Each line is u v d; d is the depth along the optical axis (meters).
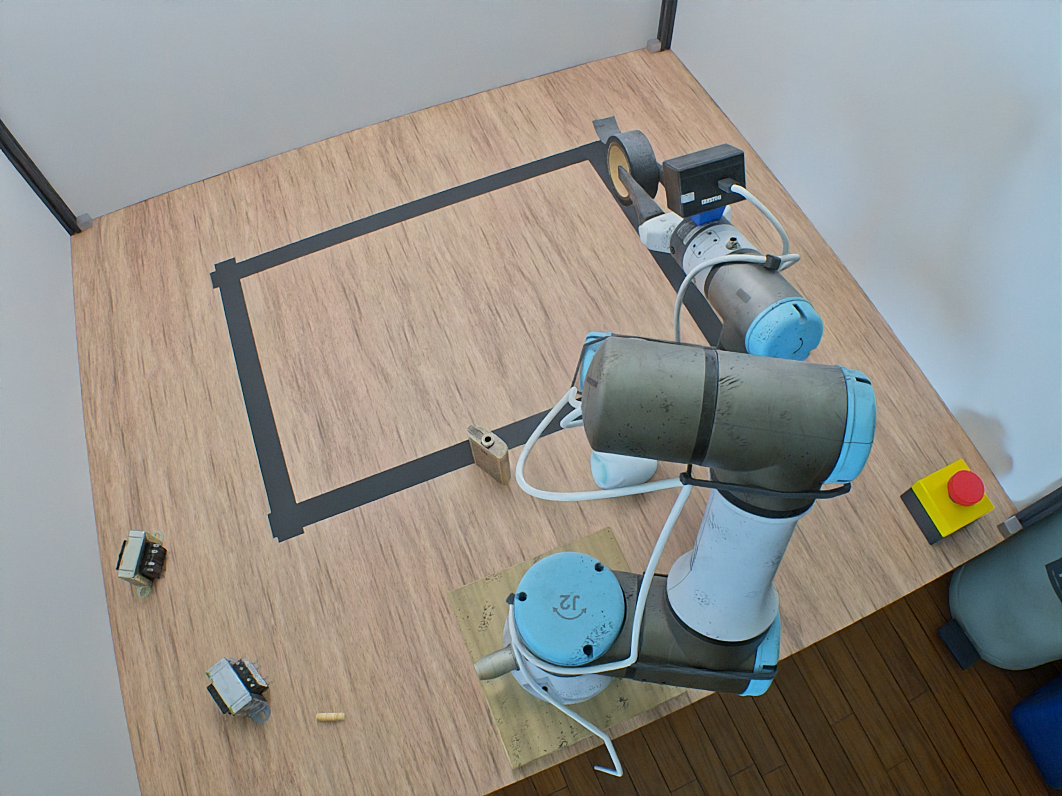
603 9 1.114
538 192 1.056
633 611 0.564
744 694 0.566
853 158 0.880
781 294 0.563
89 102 0.905
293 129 1.083
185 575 0.795
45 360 0.840
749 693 0.565
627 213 1.032
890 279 0.897
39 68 0.835
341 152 1.108
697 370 0.422
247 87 0.990
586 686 0.672
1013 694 1.387
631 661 0.550
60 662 0.642
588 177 1.068
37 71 0.837
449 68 1.102
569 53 1.166
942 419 0.865
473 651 0.739
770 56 0.960
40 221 0.950
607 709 0.708
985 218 0.711
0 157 0.875
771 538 0.470
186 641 0.760
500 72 1.147
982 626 1.371
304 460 0.861
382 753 0.704
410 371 0.916
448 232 1.024
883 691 1.408
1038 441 0.740
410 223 1.034
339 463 0.858
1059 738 1.215
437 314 0.957
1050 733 1.239
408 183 1.072
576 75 1.182
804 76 0.908
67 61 0.845
